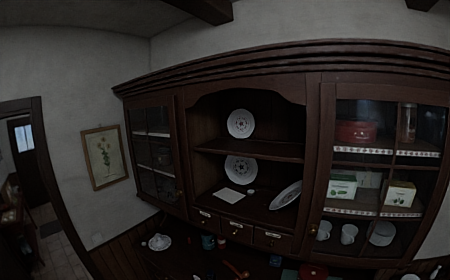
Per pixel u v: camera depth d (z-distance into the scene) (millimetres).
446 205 338
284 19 728
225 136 1028
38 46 576
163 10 865
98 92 987
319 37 662
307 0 636
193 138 827
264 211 709
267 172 924
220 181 1032
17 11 312
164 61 1227
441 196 222
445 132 216
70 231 779
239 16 849
